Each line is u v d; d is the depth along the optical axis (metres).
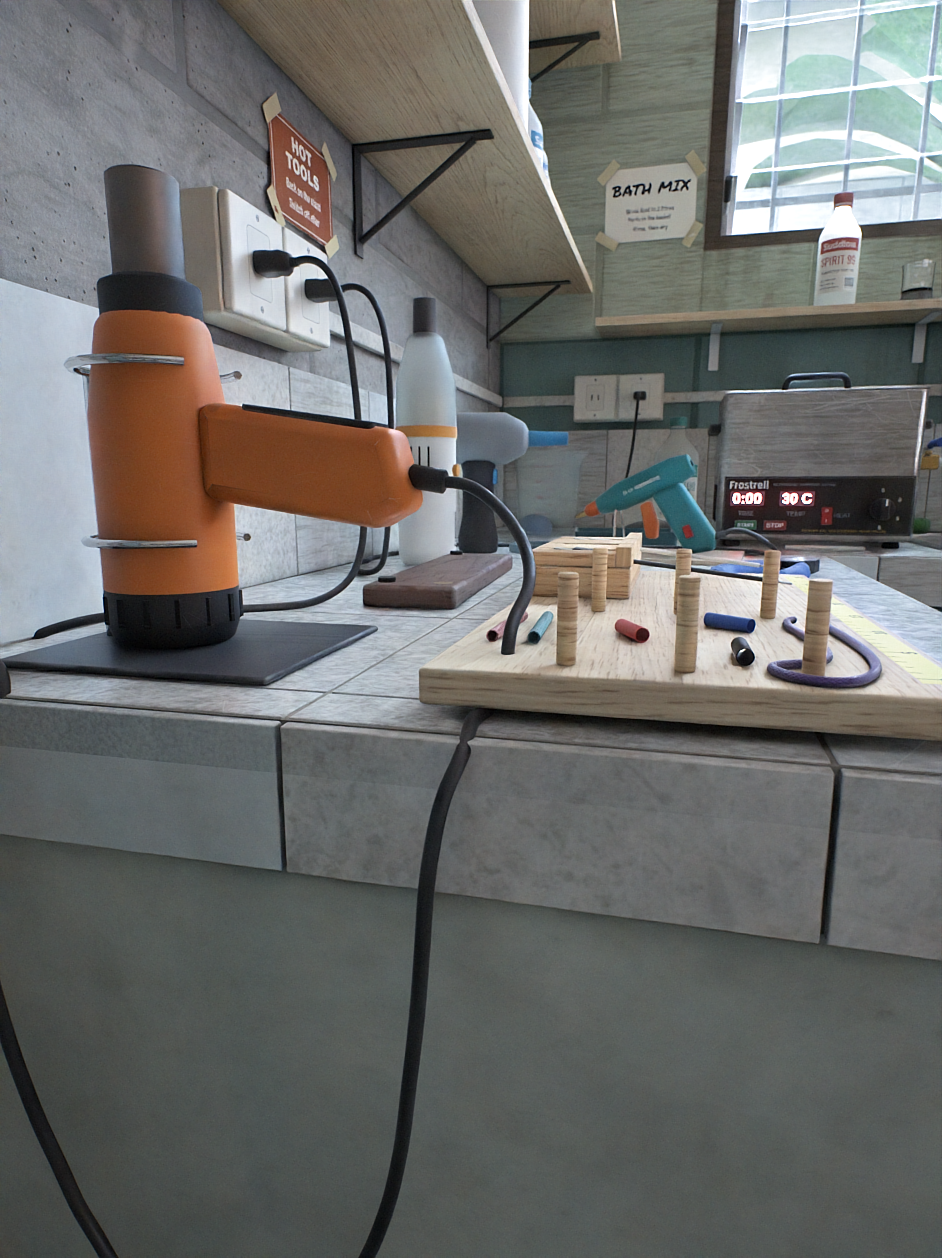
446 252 1.243
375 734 0.290
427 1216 0.333
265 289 0.628
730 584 0.566
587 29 1.363
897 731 0.262
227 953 0.334
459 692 0.297
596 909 0.281
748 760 0.263
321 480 0.381
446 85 0.750
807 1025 0.276
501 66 0.993
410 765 0.289
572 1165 0.311
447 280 1.255
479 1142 0.320
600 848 0.276
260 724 0.302
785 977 0.274
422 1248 0.337
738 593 0.517
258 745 0.304
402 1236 0.339
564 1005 0.298
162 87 0.567
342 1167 0.340
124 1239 0.382
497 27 0.983
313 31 0.663
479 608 0.574
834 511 1.102
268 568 0.719
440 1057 0.317
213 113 0.630
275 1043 0.336
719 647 0.339
